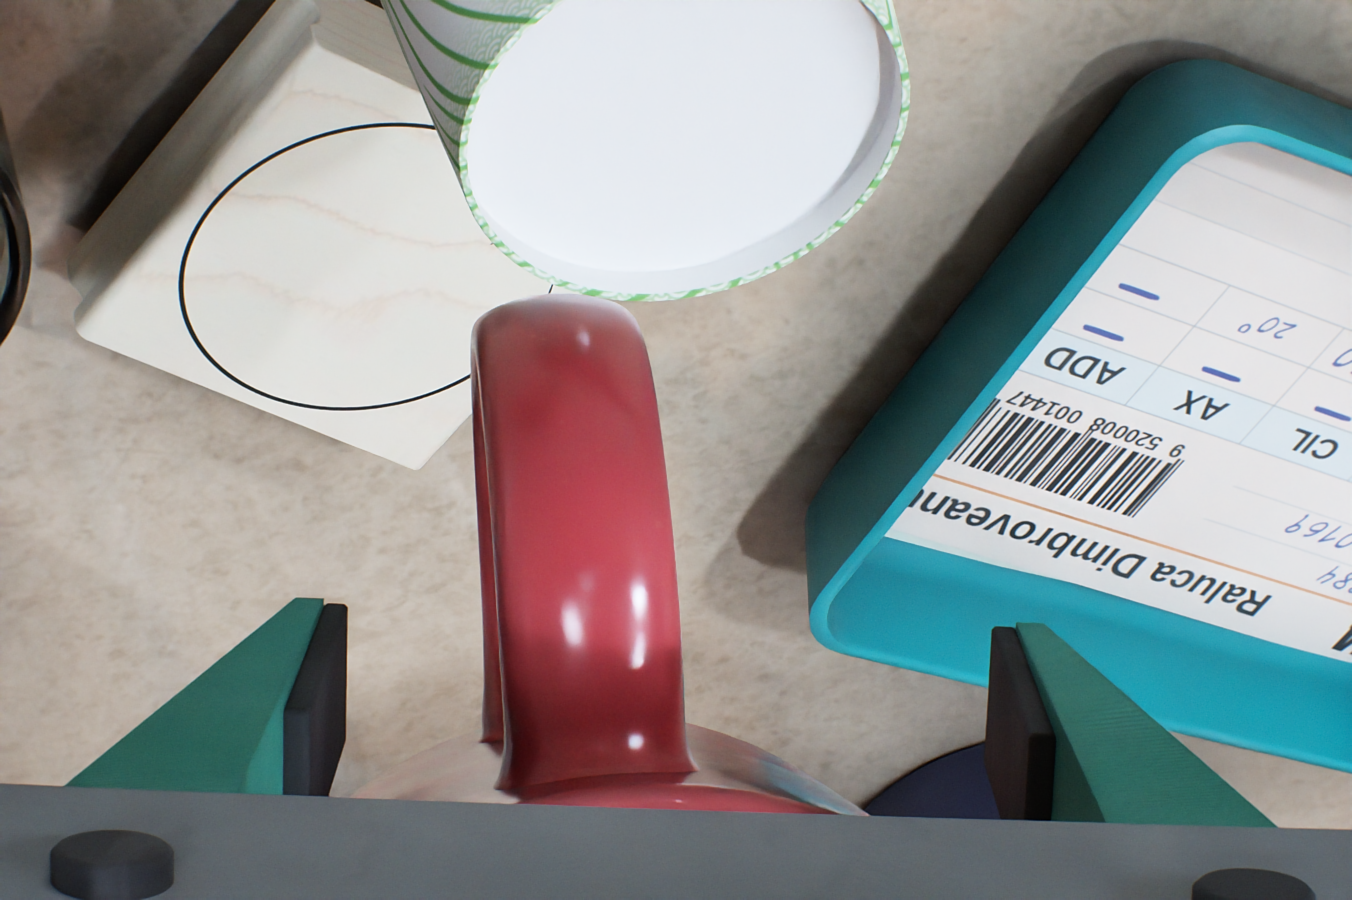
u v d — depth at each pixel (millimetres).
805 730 668
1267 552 651
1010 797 271
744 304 584
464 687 638
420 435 558
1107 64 562
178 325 530
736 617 640
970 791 673
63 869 167
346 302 534
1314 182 584
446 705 641
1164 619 658
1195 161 574
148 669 617
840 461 610
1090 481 626
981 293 582
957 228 581
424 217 525
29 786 184
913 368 596
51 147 529
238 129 508
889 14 401
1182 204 581
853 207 419
